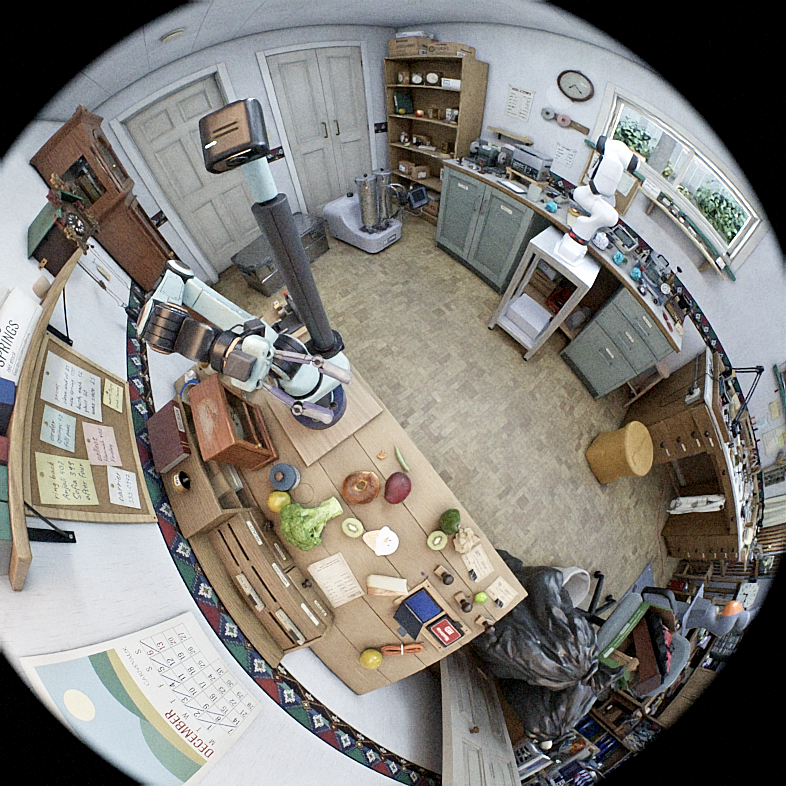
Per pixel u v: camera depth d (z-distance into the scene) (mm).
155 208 1116
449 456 1423
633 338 893
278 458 722
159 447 512
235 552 527
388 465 707
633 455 909
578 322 1501
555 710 233
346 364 596
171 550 404
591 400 1441
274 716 219
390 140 1593
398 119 1375
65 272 198
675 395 801
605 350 1139
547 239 936
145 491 428
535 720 244
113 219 496
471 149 1114
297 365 481
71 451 255
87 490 259
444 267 1925
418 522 647
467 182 1223
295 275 368
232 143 123
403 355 1661
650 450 900
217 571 476
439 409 1521
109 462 356
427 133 1451
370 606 572
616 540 1069
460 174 1205
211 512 483
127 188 456
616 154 290
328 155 1623
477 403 1514
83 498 240
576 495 1244
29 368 113
